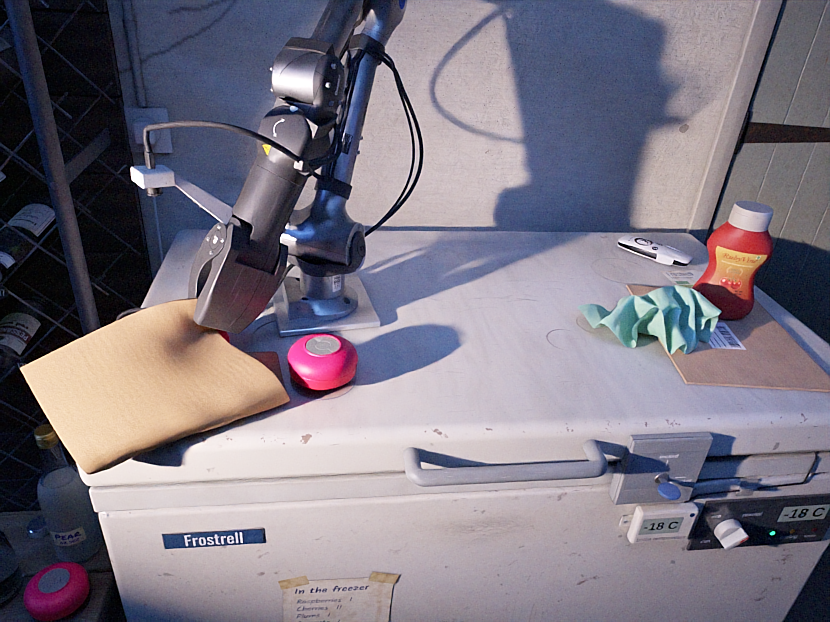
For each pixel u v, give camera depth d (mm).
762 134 1323
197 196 710
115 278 1247
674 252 1150
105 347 688
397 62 1157
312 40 735
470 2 1122
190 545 765
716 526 878
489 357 852
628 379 828
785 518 889
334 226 848
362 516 782
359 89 859
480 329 914
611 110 1257
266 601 841
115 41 1080
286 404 739
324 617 873
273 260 757
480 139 1251
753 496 862
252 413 702
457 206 1318
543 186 1322
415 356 843
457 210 1322
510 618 934
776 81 1270
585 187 1336
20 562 1000
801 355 900
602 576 910
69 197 903
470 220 1338
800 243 1478
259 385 704
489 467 699
